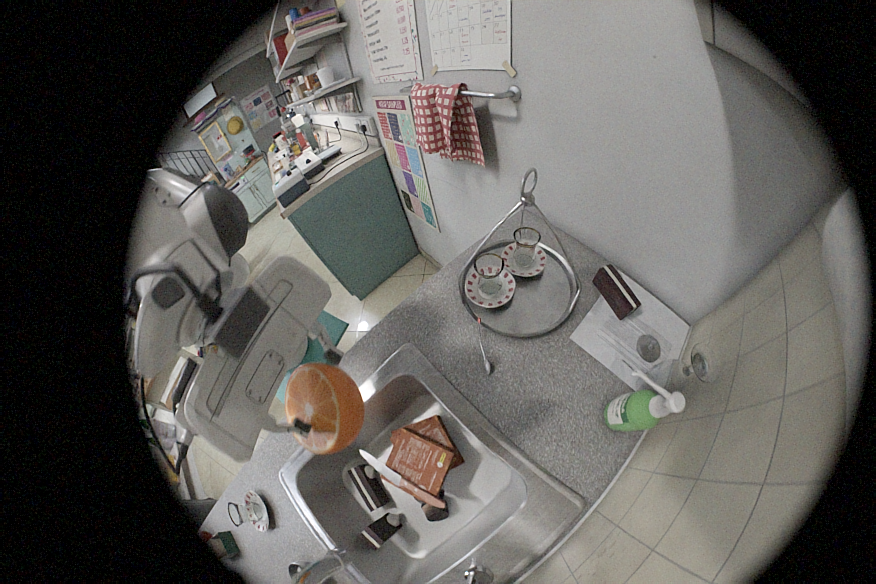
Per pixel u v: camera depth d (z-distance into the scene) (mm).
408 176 1019
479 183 732
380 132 900
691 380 340
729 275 332
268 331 144
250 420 108
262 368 132
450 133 554
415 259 1743
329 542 242
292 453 332
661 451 279
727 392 221
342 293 1600
